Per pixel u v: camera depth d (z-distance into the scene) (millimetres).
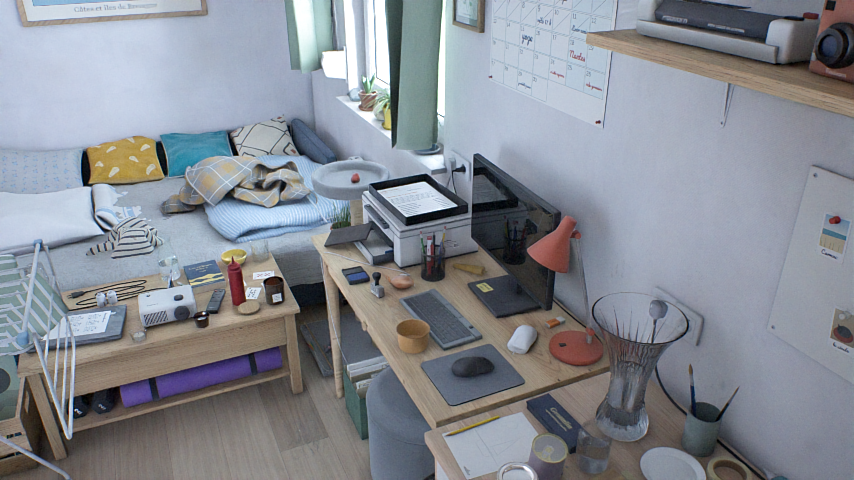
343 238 2354
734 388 1466
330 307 2543
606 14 1613
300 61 3528
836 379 1227
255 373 2664
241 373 2636
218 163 3353
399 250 2191
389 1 2190
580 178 1845
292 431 2577
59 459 2439
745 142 1316
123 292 2690
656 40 1191
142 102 3949
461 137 2477
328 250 2352
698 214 1468
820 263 1203
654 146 1554
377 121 3220
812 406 1287
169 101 4011
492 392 1654
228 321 2500
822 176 1167
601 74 1673
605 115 1695
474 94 2319
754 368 1404
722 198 1397
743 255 1374
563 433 1498
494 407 1632
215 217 3235
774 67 990
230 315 2537
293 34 3561
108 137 3948
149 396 2504
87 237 3050
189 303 2480
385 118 3082
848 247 1147
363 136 3551
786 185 1249
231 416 2653
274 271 2846
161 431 2574
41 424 2596
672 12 1160
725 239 1411
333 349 2638
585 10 1682
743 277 1385
